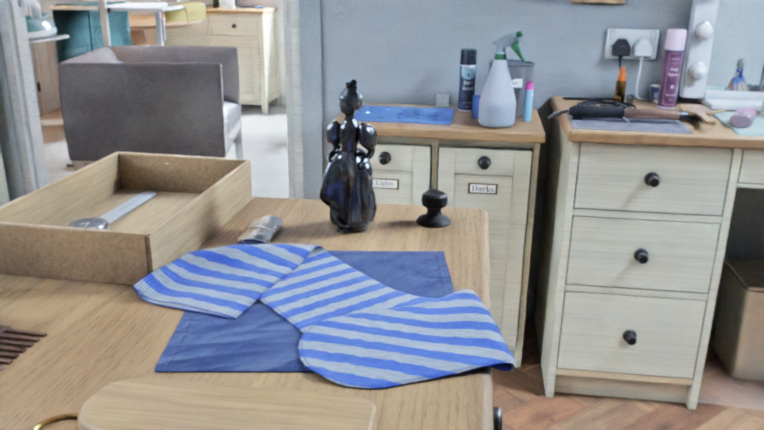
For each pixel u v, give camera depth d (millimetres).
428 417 422
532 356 2213
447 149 1945
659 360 1921
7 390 443
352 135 683
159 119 3157
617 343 1922
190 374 463
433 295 576
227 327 521
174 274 594
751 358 2080
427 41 2206
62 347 493
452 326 513
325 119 2329
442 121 1997
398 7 2185
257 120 5509
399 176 1992
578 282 1881
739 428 1878
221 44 5606
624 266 1850
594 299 1890
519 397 2001
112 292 576
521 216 1977
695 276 1834
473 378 462
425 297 568
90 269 590
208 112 3169
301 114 2335
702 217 1784
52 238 587
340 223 708
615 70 2160
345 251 663
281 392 376
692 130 1754
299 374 464
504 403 1972
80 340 503
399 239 696
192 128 3184
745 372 2098
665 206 1786
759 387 2064
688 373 1922
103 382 453
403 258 649
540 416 1917
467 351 482
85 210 754
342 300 560
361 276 605
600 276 1868
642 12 2097
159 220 727
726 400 1999
